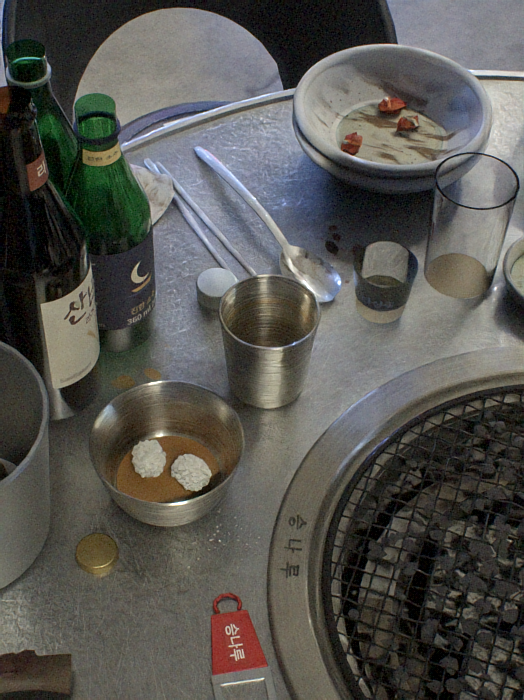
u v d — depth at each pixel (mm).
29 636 836
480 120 1096
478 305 1032
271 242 1072
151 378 976
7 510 790
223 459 912
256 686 817
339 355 995
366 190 1081
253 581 866
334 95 1140
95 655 829
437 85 1144
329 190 1114
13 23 1366
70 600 854
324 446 930
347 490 908
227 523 895
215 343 1000
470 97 1120
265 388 937
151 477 907
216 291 1011
